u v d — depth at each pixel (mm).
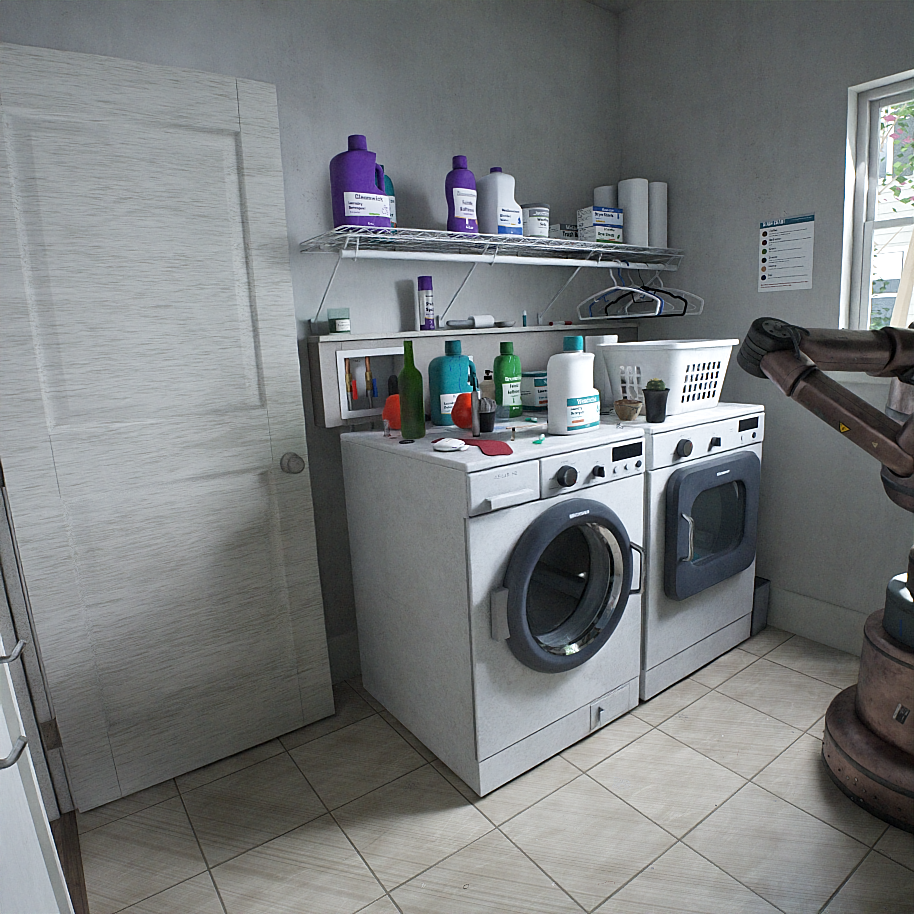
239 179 1704
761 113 2304
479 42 2334
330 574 2277
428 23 2197
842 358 1245
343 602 2325
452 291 2421
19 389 1462
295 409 1888
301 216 2031
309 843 1571
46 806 1644
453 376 2107
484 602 1592
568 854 1501
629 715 2050
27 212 1426
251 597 1888
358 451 1977
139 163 1547
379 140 2153
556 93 2591
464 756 1725
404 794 1739
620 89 2806
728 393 2620
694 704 2087
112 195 1523
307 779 1817
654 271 2825
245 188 1710
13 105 1370
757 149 2342
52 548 1550
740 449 2226
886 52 1927
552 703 1806
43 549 1538
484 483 1531
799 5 2116
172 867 1499
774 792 1657
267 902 1396
